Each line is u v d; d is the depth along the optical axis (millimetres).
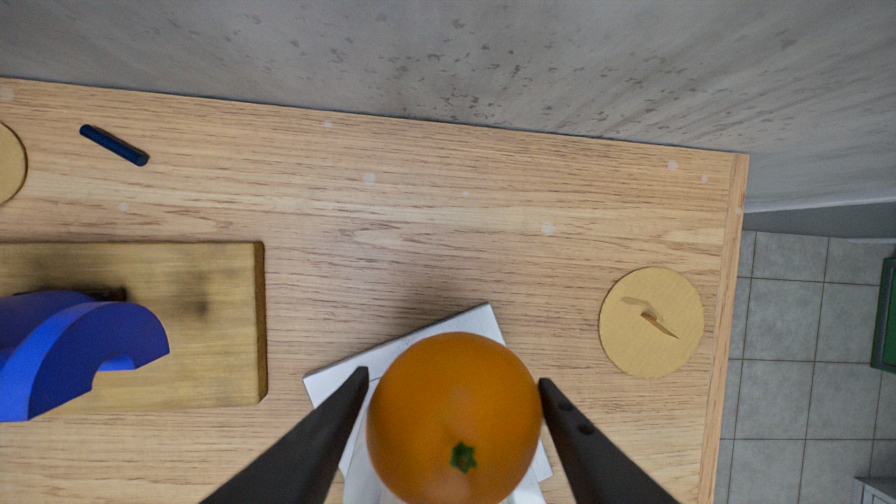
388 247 289
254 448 286
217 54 205
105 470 275
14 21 184
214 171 271
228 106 270
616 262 311
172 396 258
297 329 284
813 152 311
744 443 1248
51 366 144
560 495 317
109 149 255
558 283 306
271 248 279
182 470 281
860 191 453
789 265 1229
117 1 161
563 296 307
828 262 1245
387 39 177
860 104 214
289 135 276
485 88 226
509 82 215
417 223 290
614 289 308
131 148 258
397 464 78
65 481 272
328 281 285
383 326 292
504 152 295
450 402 79
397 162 286
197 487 283
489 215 296
